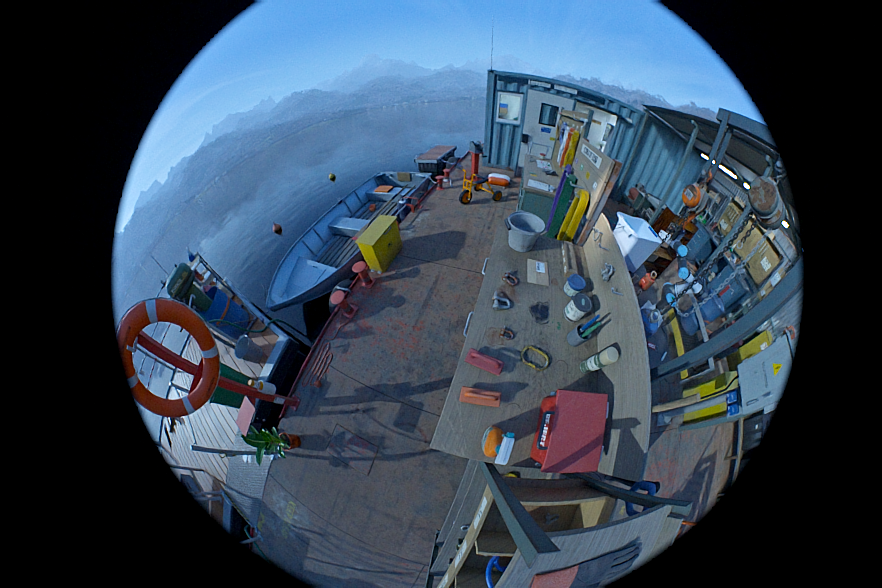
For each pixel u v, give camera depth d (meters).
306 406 1.168
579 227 2.351
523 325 0.836
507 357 0.746
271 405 1.209
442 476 0.932
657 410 0.300
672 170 2.315
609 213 3.193
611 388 0.530
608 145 2.971
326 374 1.391
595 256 0.977
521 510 0.201
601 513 0.182
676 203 2.779
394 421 1.203
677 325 1.457
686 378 1.054
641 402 0.350
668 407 0.262
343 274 2.500
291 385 1.610
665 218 1.457
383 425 1.174
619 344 0.585
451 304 1.893
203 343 0.391
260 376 1.236
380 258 1.985
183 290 0.663
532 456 0.463
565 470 0.333
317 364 1.439
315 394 1.256
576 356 0.727
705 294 0.480
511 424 0.573
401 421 1.208
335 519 0.513
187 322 0.305
